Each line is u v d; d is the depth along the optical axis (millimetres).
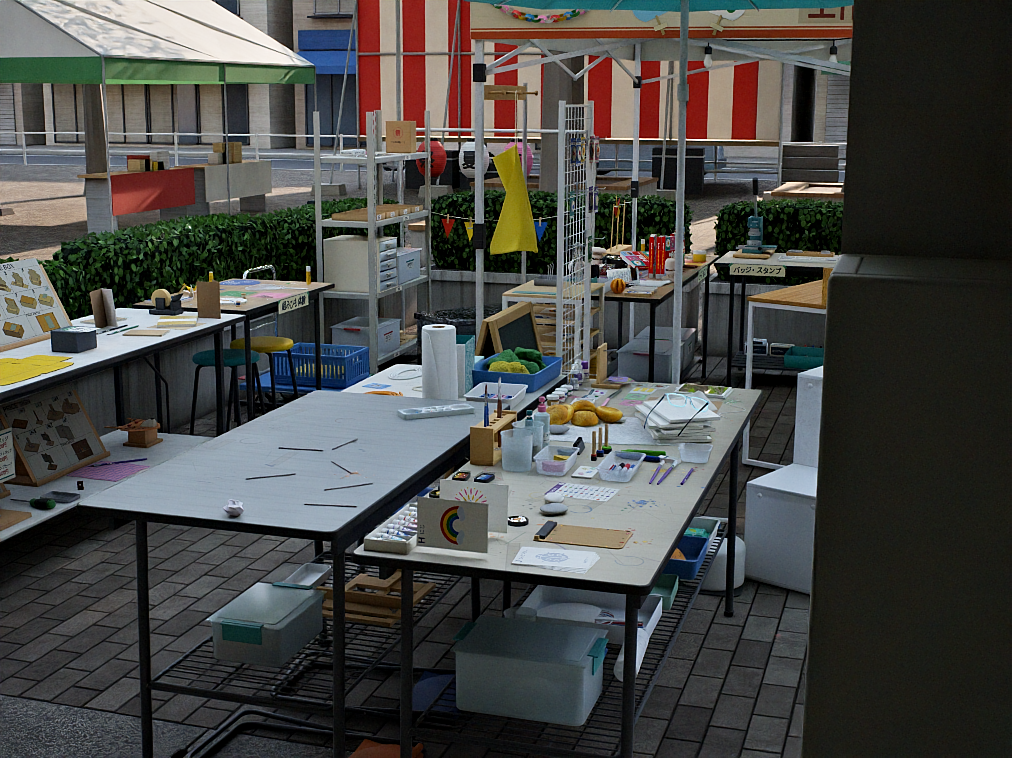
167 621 4147
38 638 3998
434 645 3974
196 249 6735
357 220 7509
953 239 708
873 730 670
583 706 2839
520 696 2865
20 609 4224
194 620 4148
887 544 650
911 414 635
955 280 620
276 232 7605
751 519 4481
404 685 2829
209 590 4403
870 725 670
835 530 656
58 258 6176
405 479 3029
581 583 2522
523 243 5719
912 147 705
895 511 646
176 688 2996
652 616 3324
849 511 652
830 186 18983
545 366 4267
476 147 5241
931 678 657
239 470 3093
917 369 630
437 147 8317
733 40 7722
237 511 2742
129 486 2960
